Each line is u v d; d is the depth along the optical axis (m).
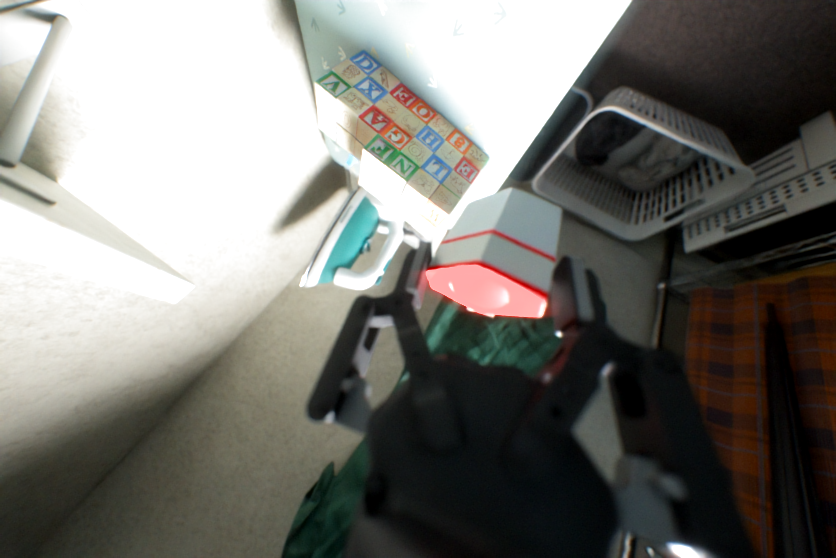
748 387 0.453
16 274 0.232
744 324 0.514
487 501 0.069
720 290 0.591
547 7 0.179
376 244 0.783
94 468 0.454
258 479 0.520
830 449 0.354
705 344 0.542
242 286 0.529
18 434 0.311
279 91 0.355
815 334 0.429
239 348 0.615
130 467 0.503
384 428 0.084
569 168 0.949
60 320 0.282
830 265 0.525
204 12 0.243
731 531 0.059
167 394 0.515
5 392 0.275
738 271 0.883
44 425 0.332
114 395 0.402
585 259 0.861
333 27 0.279
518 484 0.071
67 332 0.295
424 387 0.085
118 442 0.470
